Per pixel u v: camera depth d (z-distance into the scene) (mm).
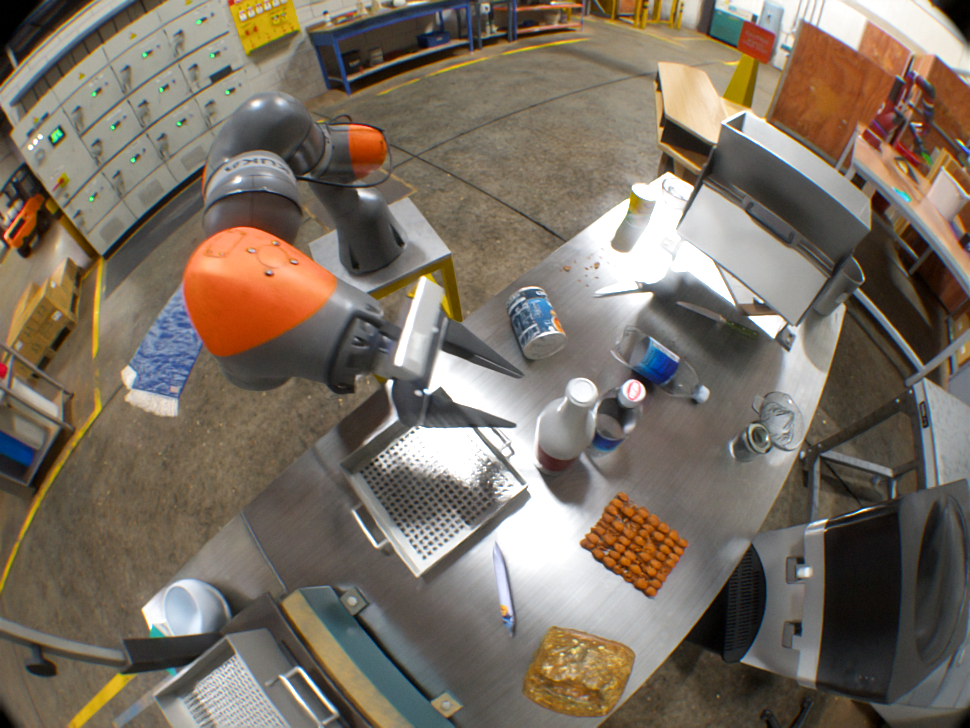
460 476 635
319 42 2756
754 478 601
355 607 534
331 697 356
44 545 1140
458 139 2514
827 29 3263
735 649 567
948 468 479
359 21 2559
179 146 2397
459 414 391
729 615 608
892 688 141
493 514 561
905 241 1812
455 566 576
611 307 791
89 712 634
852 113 1581
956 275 767
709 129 1018
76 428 1565
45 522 1222
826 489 1228
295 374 328
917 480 571
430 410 374
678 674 987
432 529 595
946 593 159
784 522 1198
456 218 2052
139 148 2042
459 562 578
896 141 2304
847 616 287
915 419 637
